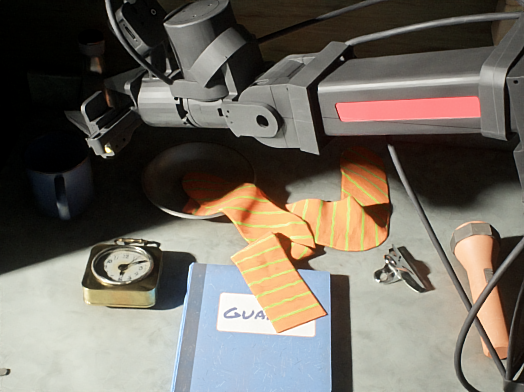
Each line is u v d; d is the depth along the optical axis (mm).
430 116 591
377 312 921
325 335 875
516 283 958
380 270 965
